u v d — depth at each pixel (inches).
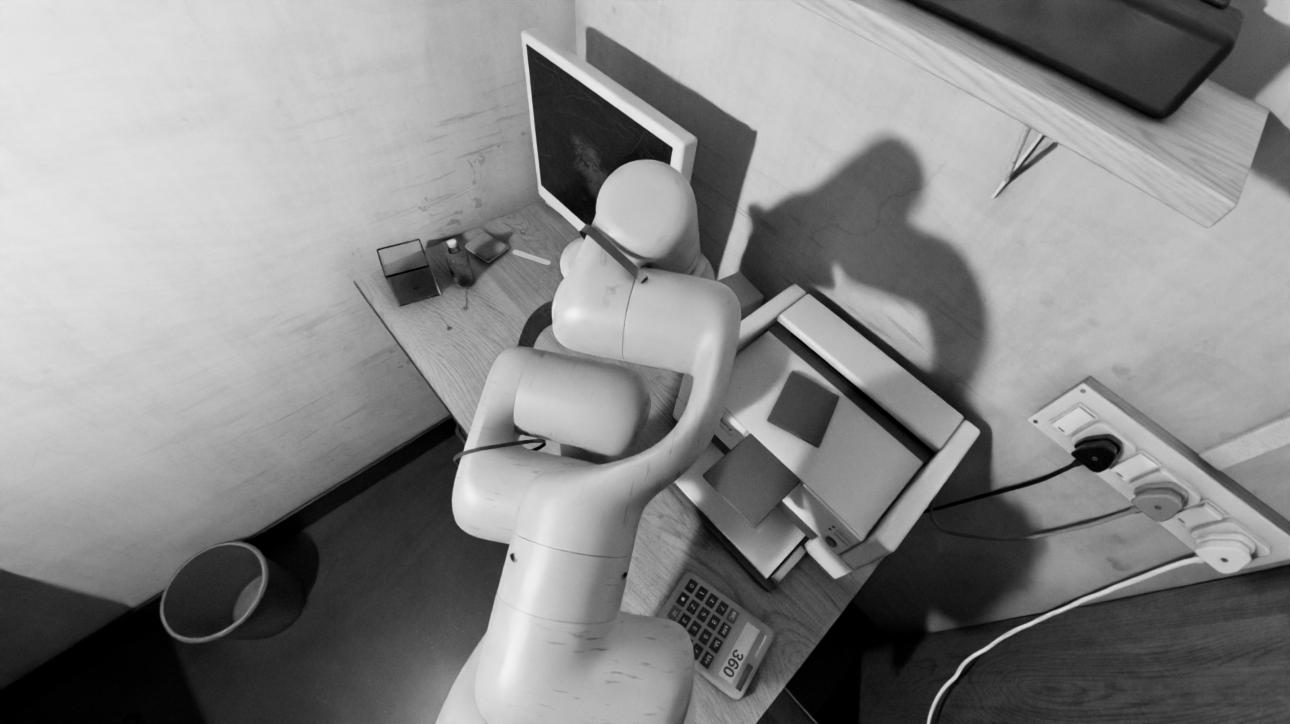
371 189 33.00
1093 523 23.60
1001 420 26.92
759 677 24.72
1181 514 20.90
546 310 36.29
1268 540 18.94
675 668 12.08
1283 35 13.04
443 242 38.77
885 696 39.91
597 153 29.40
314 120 27.76
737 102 28.67
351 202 32.61
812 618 26.70
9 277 22.41
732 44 26.78
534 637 11.23
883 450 25.90
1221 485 19.36
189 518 40.11
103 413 29.76
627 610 25.69
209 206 26.81
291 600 45.07
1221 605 20.63
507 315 35.54
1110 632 25.03
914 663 40.45
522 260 38.81
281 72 25.11
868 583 47.02
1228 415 18.84
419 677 45.59
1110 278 19.57
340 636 46.46
